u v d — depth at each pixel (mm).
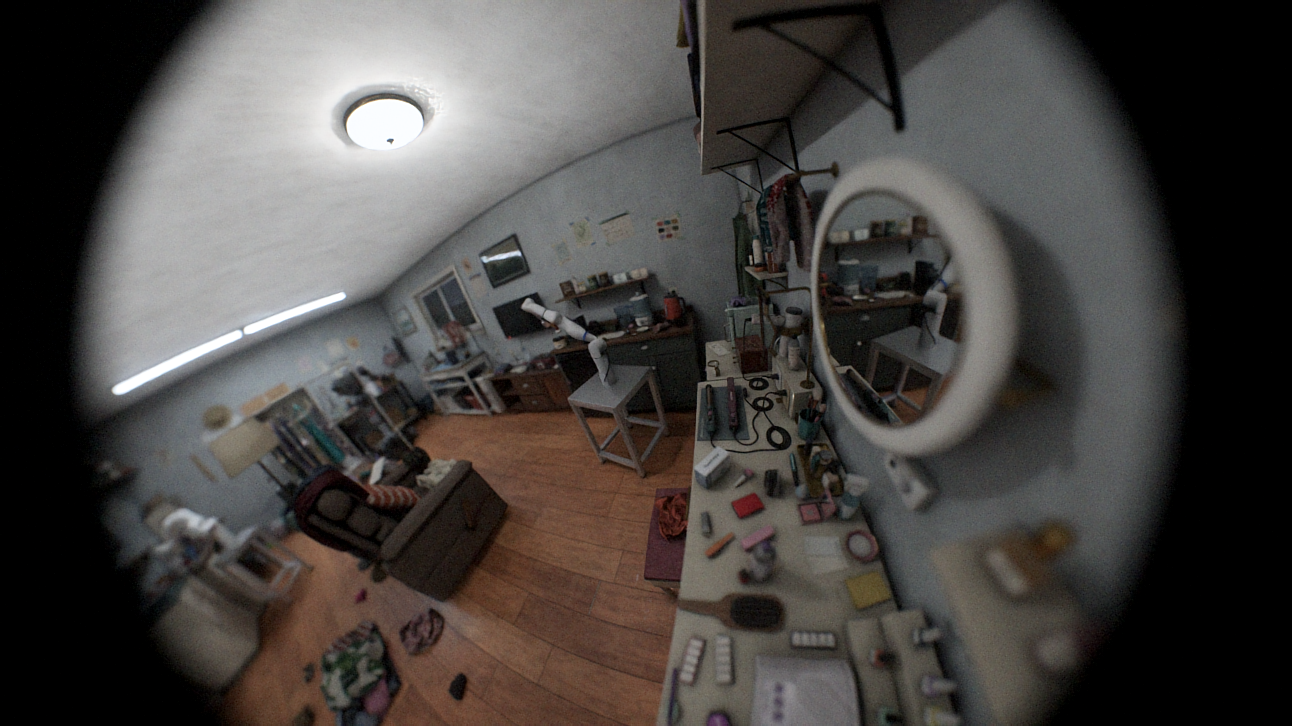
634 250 1986
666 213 1772
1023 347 120
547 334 2673
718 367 1223
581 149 1538
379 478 1282
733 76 337
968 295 133
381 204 1084
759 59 281
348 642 583
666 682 282
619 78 842
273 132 274
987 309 114
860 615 272
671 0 428
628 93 981
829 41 209
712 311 2076
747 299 1379
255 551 847
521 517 1527
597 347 1464
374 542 804
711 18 190
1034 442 103
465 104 695
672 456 1747
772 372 1077
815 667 207
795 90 382
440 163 1030
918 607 214
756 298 1359
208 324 663
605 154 1635
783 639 296
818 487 562
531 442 2347
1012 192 95
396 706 413
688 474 1560
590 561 1159
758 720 163
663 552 772
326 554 1228
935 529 233
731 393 995
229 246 450
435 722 398
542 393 2584
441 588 922
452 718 430
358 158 642
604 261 2099
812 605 330
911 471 294
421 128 665
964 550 122
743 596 392
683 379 1962
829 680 178
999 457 146
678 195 1680
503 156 1263
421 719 394
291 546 1262
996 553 89
